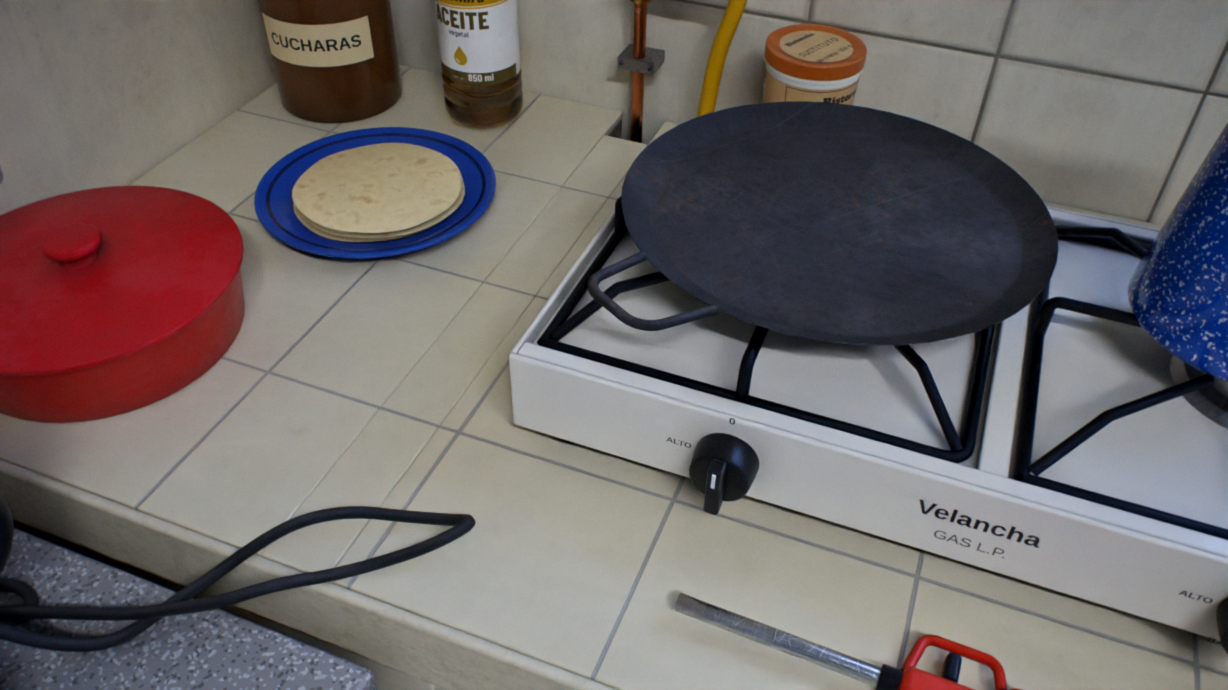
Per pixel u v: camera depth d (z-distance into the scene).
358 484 0.615
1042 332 0.612
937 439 0.556
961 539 0.542
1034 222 0.642
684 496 0.613
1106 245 0.698
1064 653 0.537
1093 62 0.792
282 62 0.919
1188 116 0.791
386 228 0.785
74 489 0.606
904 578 0.571
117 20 0.811
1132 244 0.641
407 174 0.845
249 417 0.656
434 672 0.568
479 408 0.667
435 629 0.539
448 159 0.865
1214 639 0.517
